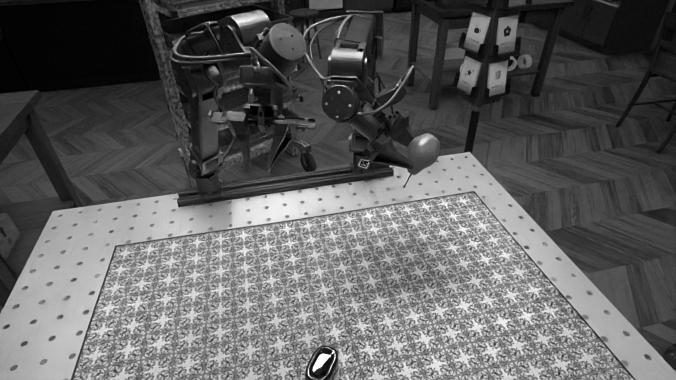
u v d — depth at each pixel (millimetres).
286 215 1124
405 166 805
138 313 869
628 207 2273
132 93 3617
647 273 1892
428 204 1151
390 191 1204
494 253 996
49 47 3476
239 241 1042
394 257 990
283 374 758
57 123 3176
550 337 812
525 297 890
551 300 883
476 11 1858
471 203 1152
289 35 635
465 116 3179
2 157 1517
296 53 634
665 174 2522
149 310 875
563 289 907
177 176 2575
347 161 2687
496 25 1798
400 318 852
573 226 2155
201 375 758
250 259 991
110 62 3658
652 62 2720
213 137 1021
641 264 1936
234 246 1028
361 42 810
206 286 927
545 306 871
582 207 2279
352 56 775
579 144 2820
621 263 1943
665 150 2744
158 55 1908
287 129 650
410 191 1202
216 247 1026
